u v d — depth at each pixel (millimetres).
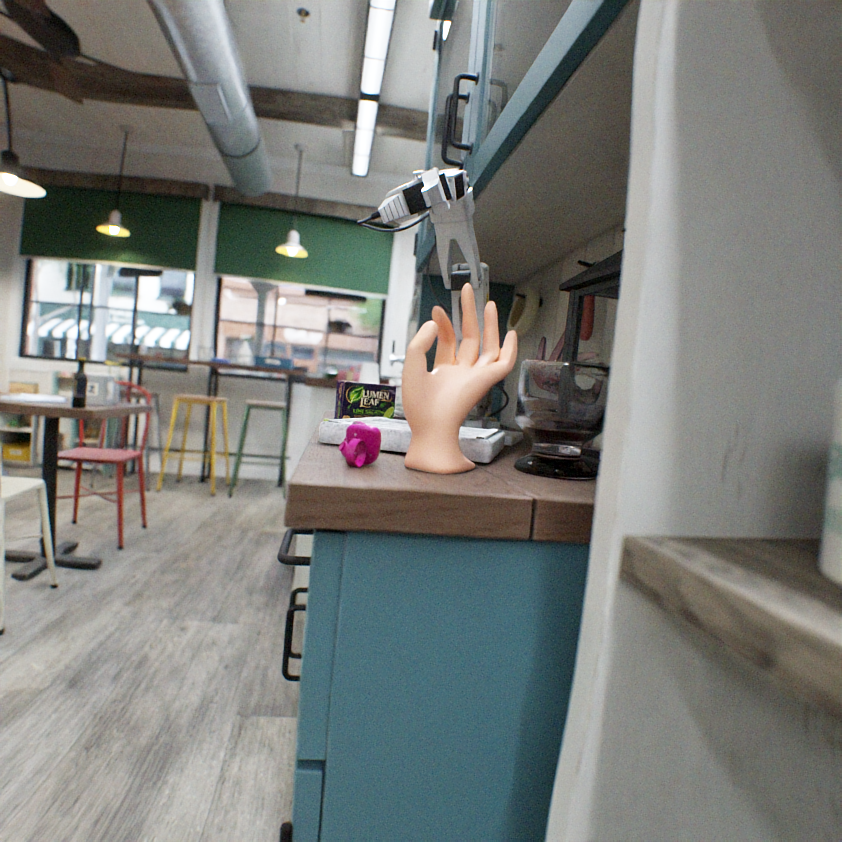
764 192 252
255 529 3066
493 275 1283
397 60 3014
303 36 2835
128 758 1106
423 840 341
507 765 346
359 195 4680
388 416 733
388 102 3510
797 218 255
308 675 324
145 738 1178
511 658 341
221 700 1385
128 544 2580
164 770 1084
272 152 4460
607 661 253
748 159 249
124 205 4359
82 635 1620
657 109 241
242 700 1399
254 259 4540
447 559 331
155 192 4321
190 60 2282
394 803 336
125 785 1033
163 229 4418
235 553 2614
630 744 259
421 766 337
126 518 3031
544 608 342
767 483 261
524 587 339
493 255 1112
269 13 2651
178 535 2817
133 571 2236
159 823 956
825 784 276
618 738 257
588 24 407
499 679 341
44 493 1879
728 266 251
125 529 2819
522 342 1267
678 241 246
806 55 250
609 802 259
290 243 4301
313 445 498
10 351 4305
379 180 4682
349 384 695
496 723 343
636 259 252
